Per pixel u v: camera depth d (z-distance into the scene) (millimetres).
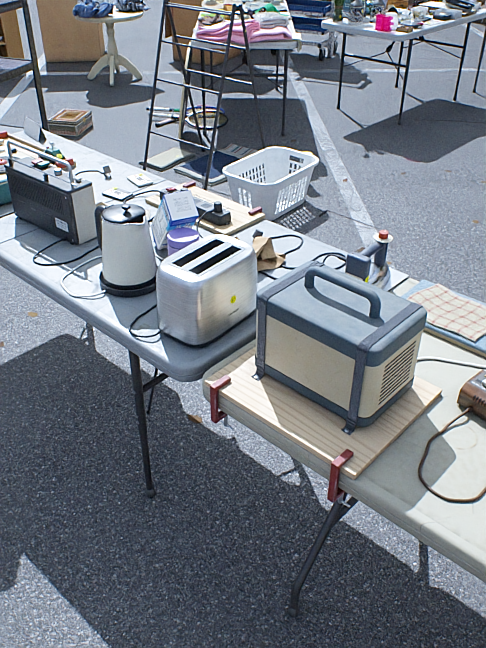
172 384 2631
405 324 1301
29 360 2755
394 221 3862
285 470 2257
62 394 2577
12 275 3330
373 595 1868
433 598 1860
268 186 3635
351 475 1263
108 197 2349
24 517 2087
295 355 1392
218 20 4897
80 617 1808
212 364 1597
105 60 6339
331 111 5621
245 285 1641
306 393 1419
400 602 1850
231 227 2123
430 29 4977
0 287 3234
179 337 1606
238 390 1459
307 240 2083
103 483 2205
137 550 1988
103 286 1816
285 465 2276
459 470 1287
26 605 1837
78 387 2613
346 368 1299
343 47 5381
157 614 1817
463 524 1180
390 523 2075
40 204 2065
